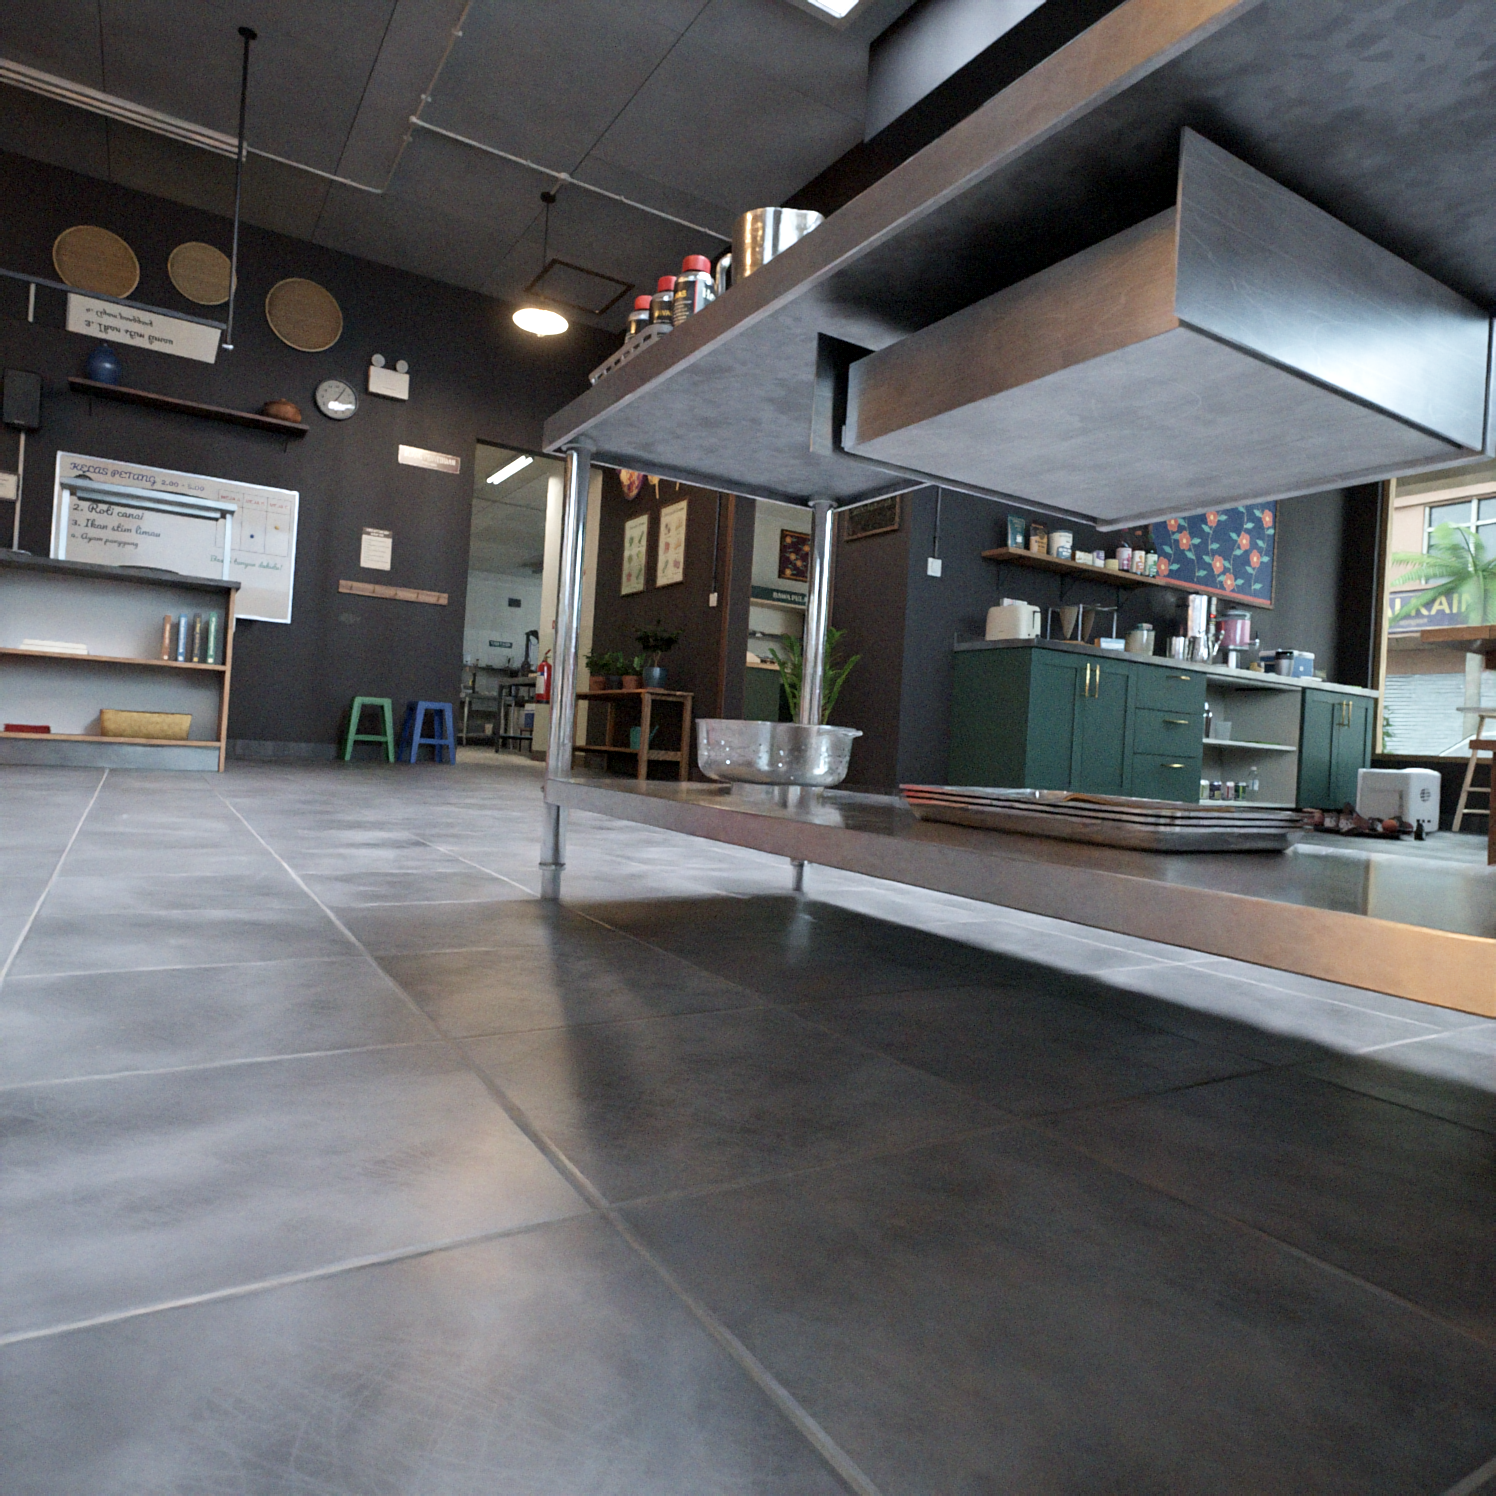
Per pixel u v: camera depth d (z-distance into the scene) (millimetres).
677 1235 544
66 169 6430
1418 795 5749
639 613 7772
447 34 4959
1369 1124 791
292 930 1268
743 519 6616
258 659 7071
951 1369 441
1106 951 1463
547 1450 376
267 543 7070
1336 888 672
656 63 5073
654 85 5243
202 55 5238
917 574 5075
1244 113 737
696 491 7072
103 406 6558
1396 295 889
